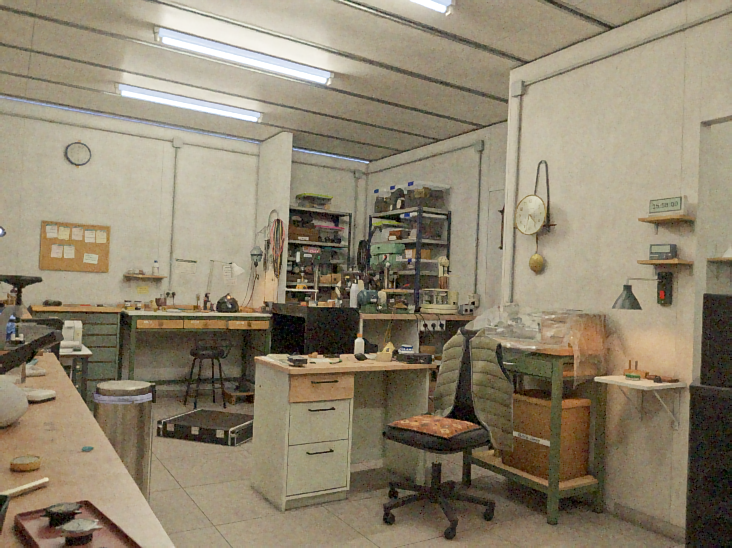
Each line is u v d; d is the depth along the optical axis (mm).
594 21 3328
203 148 6167
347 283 4878
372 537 2813
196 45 3801
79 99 5186
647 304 3127
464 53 3838
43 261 5383
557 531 2980
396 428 3061
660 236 3082
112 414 2784
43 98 5202
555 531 2979
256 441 3421
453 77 4273
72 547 684
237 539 2728
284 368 3105
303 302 4654
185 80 4579
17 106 5275
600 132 3425
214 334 6164
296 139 6274
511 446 3139
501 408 3145
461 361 3335
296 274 6391
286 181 5956
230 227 6328
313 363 3272
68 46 4002
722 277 4610
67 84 4789
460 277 5684
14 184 5267
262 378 3388
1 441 1118
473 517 3119
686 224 2968
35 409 1396
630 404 3184
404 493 3443
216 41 3814
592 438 3377
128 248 5782
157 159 5921
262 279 6236
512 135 4025
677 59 3048
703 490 1073
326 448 3216
